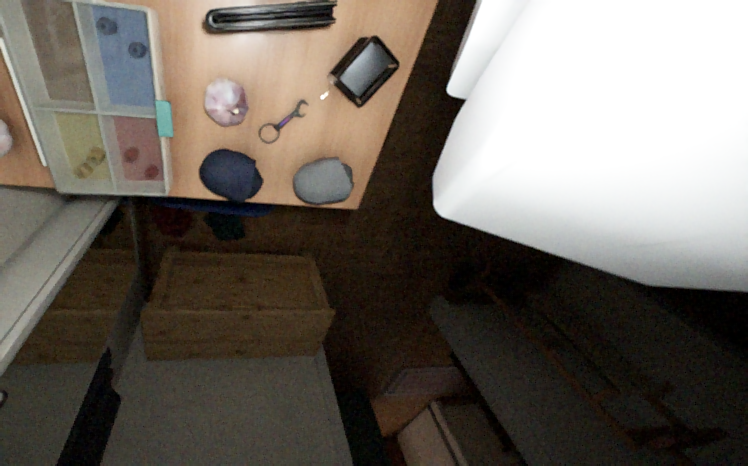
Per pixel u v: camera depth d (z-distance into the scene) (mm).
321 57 337
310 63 340
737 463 1302
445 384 3083
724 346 1365
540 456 1393
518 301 2244
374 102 375
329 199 387
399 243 1804
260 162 403
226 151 360
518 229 73
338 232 1692
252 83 344
